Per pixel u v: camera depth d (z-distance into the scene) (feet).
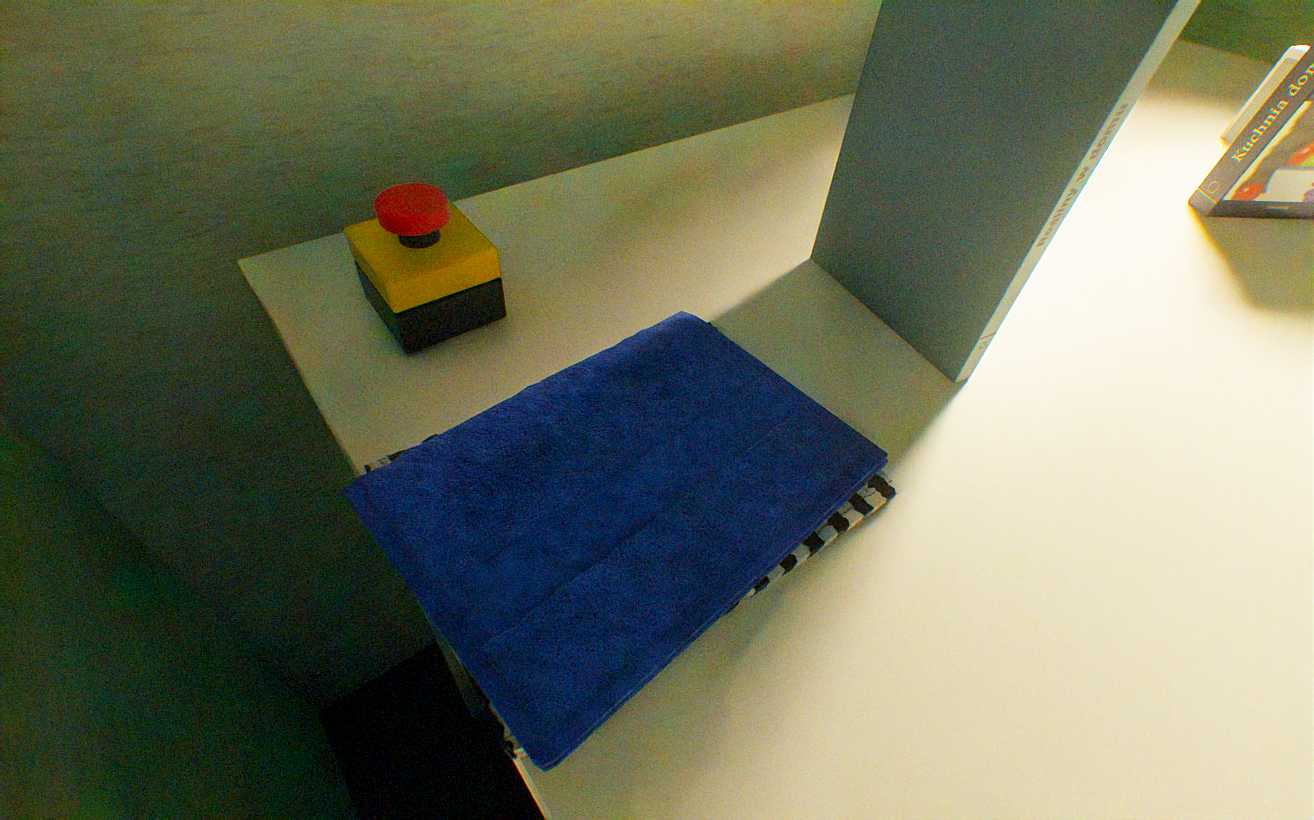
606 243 1.605
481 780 3.407
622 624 0.880
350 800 3.235
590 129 2.287
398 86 1.800
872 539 1.071
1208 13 3.862
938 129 1.194
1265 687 0.955
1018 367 1.410
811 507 1.041
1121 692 0.928
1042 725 0.886
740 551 0.975
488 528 0.965
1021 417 1.302
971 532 1.097
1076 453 1.246
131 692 1.583
